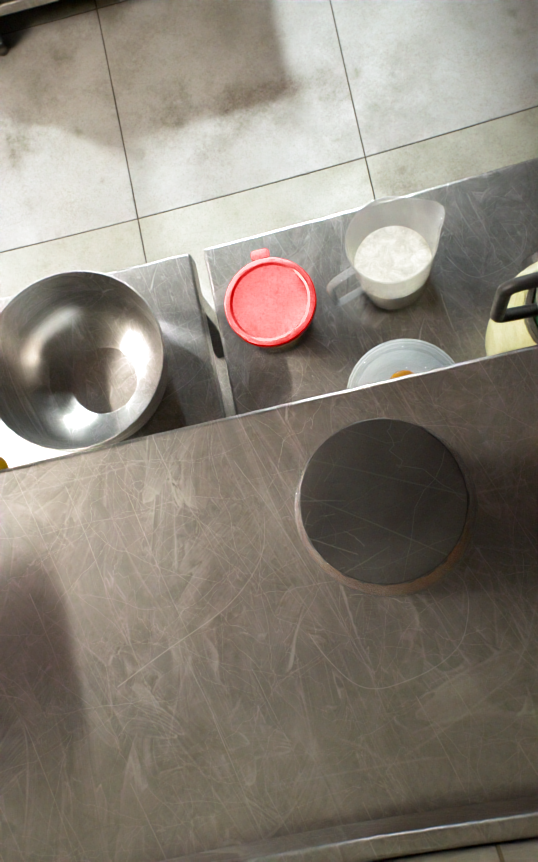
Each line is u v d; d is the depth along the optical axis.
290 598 0.591
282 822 0.565
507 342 1.060
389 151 2.172
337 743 0.569
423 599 0.577
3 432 1.269
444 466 0.441
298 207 2.183
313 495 0.449
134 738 0.590
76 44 2.376
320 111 2.224
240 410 1.217
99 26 2.375
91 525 0.625
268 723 0.578
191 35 2.326
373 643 0.577
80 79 2.354
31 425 1.203
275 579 0.595
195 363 1.242
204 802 0.575
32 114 2.357
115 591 0.612
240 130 2.251
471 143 2.141
